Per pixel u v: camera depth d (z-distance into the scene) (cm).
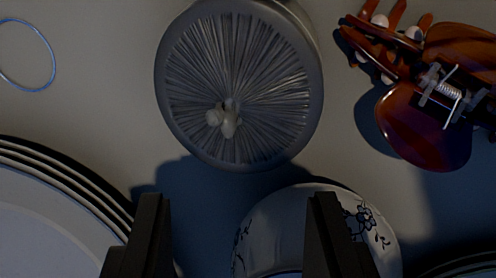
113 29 26.7
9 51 28.5
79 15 26.7
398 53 24.6
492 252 27.6
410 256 30.5
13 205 31.1
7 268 34.9
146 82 27.9
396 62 24.8
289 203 24.9
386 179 28.2
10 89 29.8
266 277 22.2
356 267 10.1
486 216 28.2
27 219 32.1
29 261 34.1
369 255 11.7
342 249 10.6
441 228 29.1
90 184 29.9
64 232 31.7
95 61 27.8
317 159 28.3
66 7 26.6
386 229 25.3
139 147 30.1
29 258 33.9
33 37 27.8
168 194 31.5
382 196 28.8
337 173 28.5
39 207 30.5
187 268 34.4
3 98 30.2
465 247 29.4
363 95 26.0
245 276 24.3
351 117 26.7
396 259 25.0
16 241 33.3
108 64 27.8
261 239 24.6
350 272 9.9
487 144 26.1
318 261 11.3
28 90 29.3
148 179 31.2
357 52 23.3
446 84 22.1
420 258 30.4
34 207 30.6
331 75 25.8
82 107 29.5
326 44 25.0
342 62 25.3
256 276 23.2
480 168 26.8
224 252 33.0
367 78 25.5
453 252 29.8
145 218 11.4
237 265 25.7
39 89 29.2
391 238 25.3
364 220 24.4
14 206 31.2
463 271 27.9
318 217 11.8
